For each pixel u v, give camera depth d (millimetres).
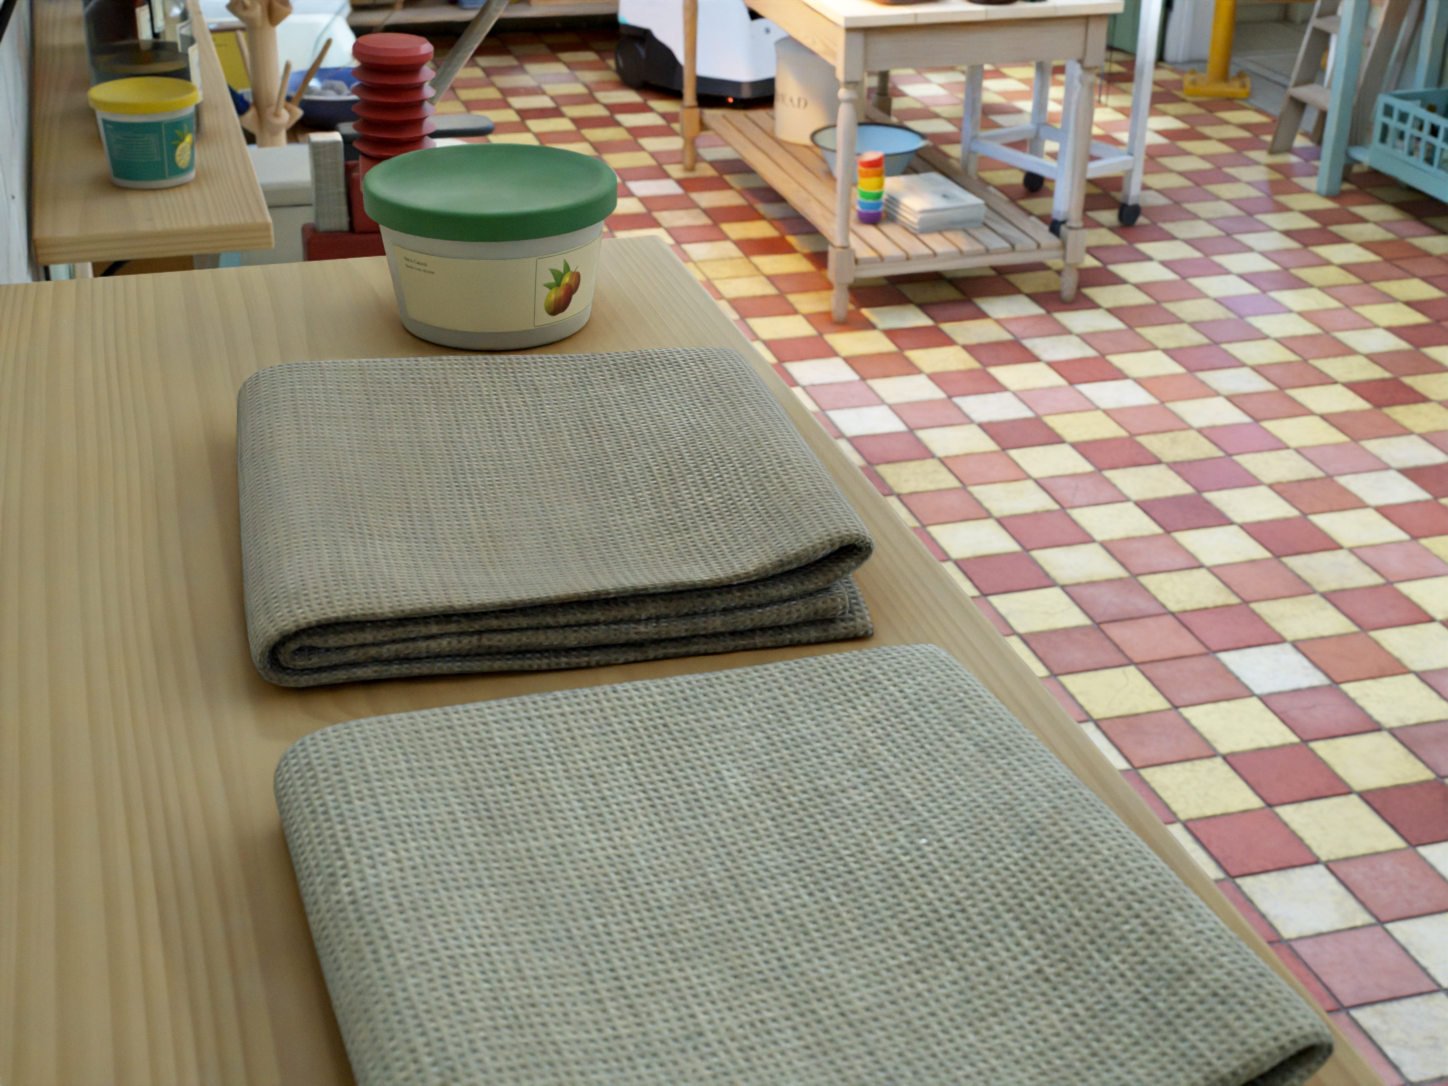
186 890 408
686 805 413
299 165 1945
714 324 701
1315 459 4458
